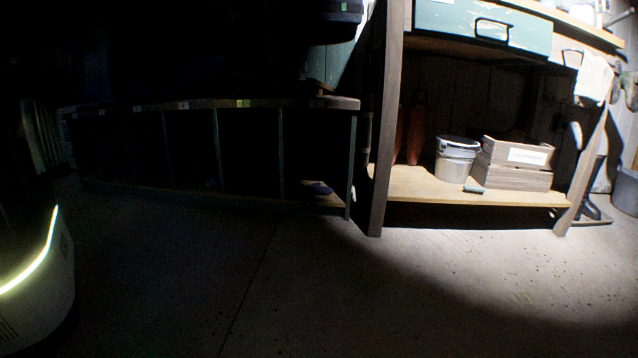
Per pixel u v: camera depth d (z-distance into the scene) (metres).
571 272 0.576
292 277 0.676
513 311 0.497
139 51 1.182
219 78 1.056
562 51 0.525
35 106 1.072
